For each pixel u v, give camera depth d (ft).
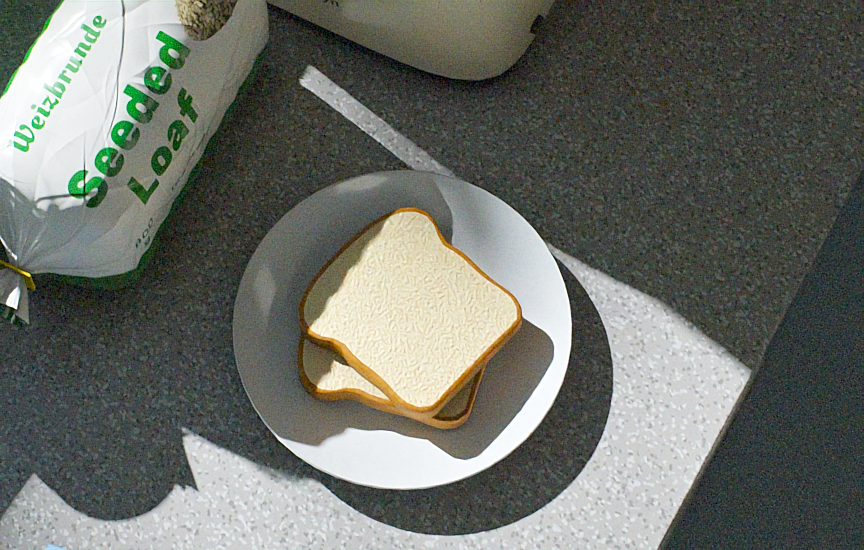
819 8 4.325
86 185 3.714
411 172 4.093
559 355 3.955
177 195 3.971
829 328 7.237
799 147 4.200
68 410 3.961
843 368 7.181
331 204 4.075
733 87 4.250
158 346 4.014
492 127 4.207
